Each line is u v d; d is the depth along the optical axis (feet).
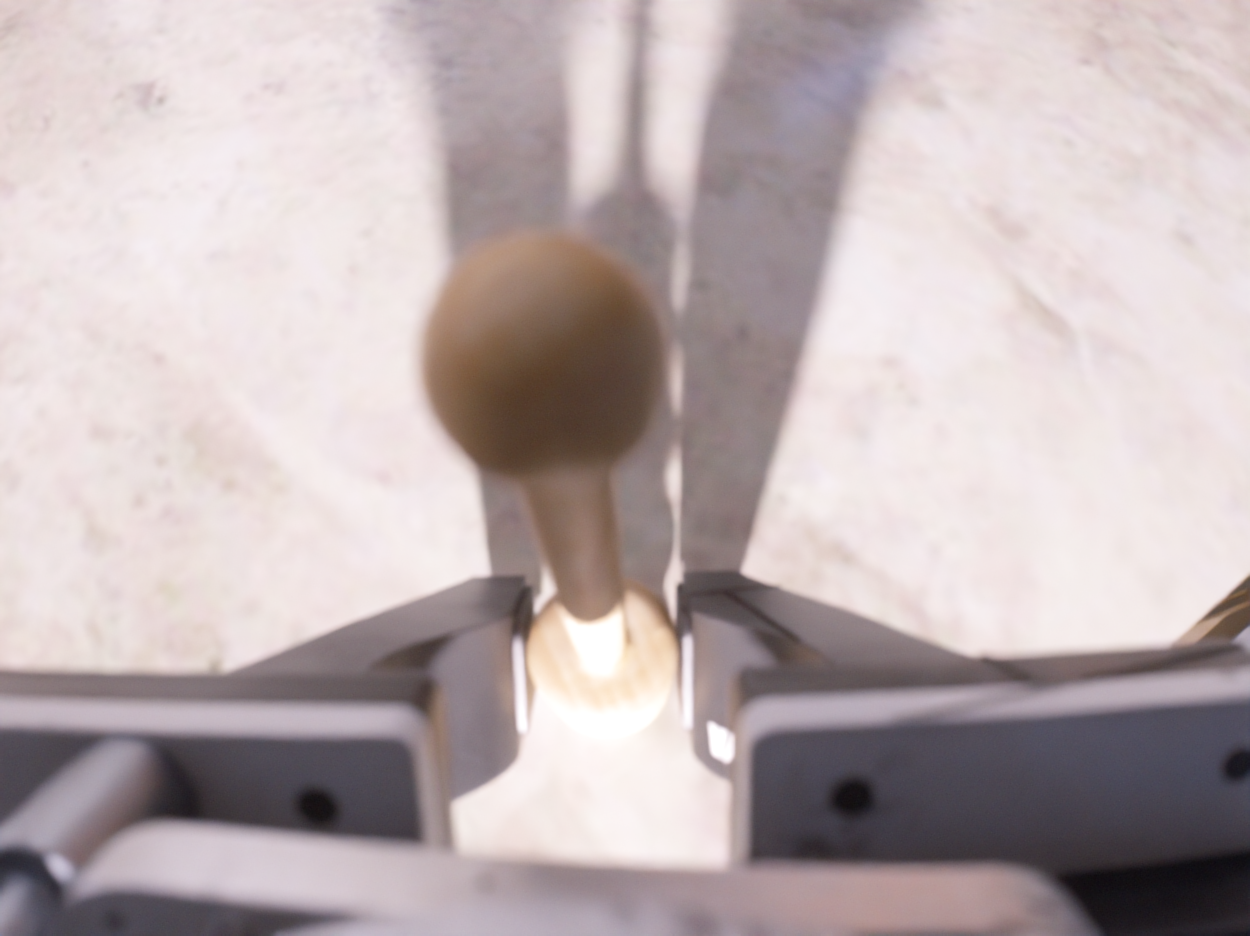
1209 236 0.557
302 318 0.541
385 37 0.631
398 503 0.494
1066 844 0.189
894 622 0.465
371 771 0.182
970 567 0.475
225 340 0.536
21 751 0.181
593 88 0.607
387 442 0.508
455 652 0.340
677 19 0.632
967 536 0.482
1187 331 0.529
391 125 0.598
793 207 0.566
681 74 0.611
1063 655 0.211
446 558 0.482
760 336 0.530
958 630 0.463
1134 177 0.575
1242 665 0.199
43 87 0.627
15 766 0.181
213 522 0.491
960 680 0.200
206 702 0.195
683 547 0.482
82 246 0.567
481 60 0.619
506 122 0.596
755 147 0.585
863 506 0.489
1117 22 0.633
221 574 0.480
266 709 0.191
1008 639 0.460
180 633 0.468
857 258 0.551
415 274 0.551
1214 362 0.521
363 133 0.596
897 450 0.502
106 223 0.573
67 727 0.180
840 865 0.189
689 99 0.602
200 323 0.541
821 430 0.507
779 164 0.579
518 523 0.489
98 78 0.627
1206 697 0.183
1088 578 0.472
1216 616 1.482
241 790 0.183
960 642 0.460
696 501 0.492
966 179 0.574
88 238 0.569
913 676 0.204
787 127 0.591
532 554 0.482
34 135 0.608
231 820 0.184
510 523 0.489
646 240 0.557
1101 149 0.584
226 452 0.507
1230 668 0.197
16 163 0.598
